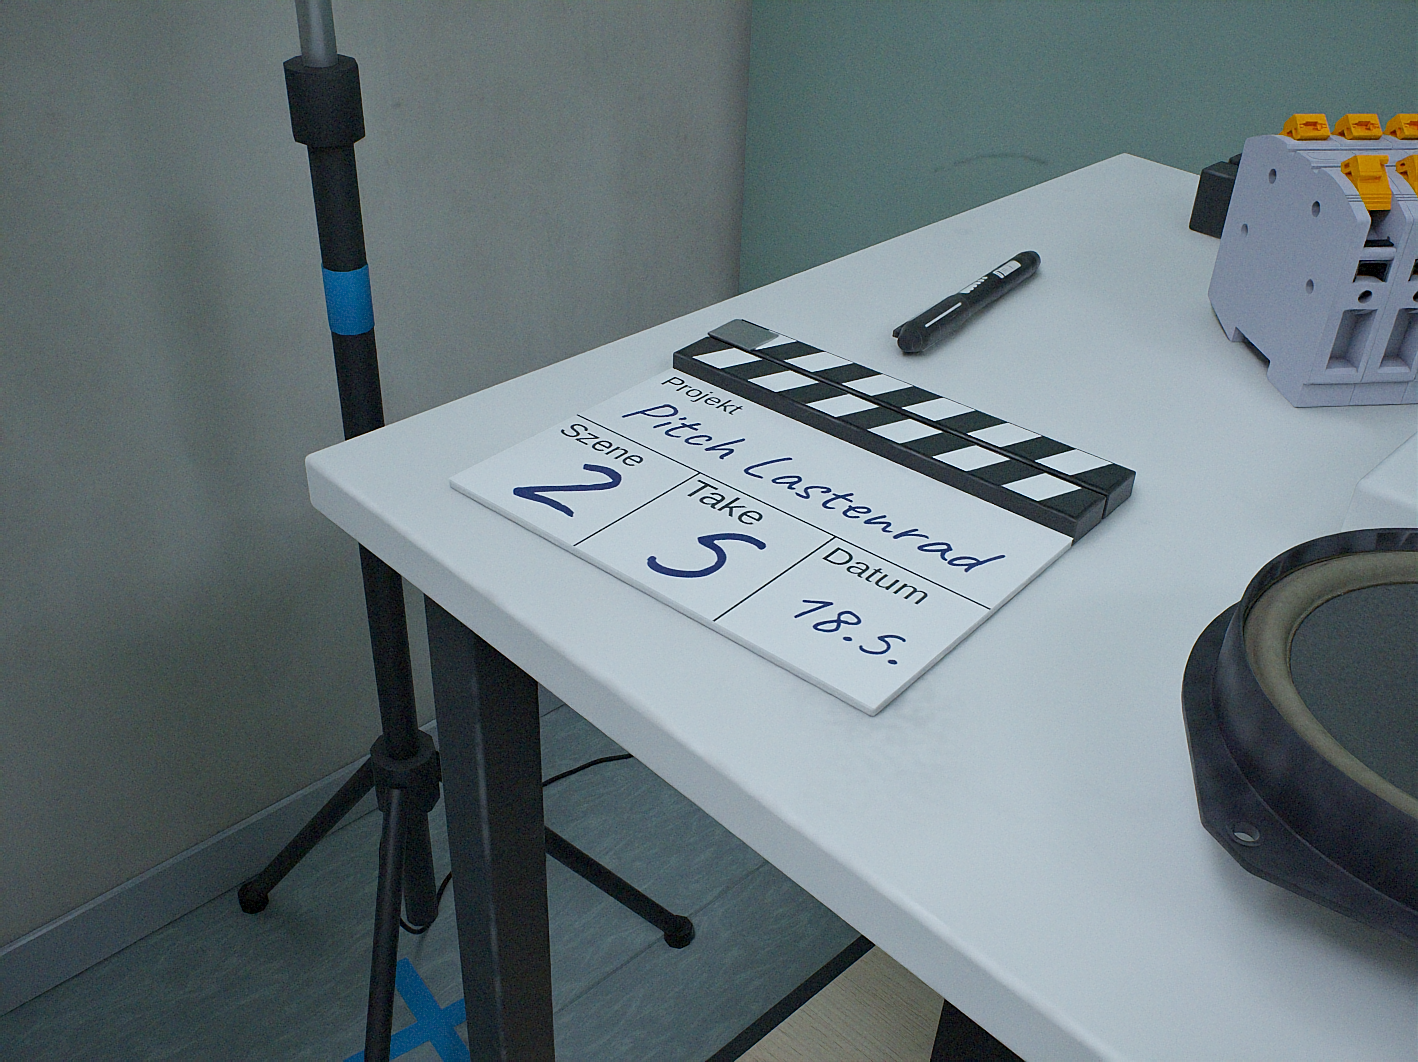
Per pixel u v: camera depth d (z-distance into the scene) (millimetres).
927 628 472
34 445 1007
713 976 1261
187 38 960
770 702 444
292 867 1226
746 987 1253
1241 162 660
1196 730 383
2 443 990
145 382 1047
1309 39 959
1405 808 332
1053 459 553
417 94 1104
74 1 899
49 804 1147
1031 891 382
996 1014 366
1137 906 379
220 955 1262
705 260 1420
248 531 1170
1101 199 836
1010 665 464
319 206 789
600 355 642
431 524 522
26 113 908
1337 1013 352
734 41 1319
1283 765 351
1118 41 1061
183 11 950
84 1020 1200
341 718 1337
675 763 437
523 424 586
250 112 1014
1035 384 633
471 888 679
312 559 1230
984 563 505
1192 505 552
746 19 1317
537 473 546
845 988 1006
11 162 914
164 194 995
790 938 1300
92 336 1003
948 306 665
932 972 379
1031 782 418
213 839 1284
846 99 1274
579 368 631
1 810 1118
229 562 1170
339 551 1247
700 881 1354
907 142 1242
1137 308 707
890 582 493
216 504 1136
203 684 1205
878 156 1272
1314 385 617
